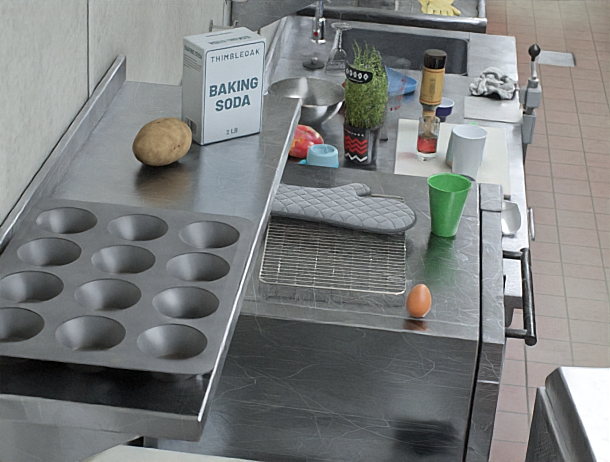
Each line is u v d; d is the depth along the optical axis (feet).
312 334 7.820
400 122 12.854
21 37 5.246
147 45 7.656
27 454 4.782
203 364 4.508
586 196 18.852
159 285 4.947
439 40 15.269
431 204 8.740
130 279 4.971
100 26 6.501
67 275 4.966
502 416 14.019
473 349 7.757
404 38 15.299
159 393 4.530
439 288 8.206
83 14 6.155
